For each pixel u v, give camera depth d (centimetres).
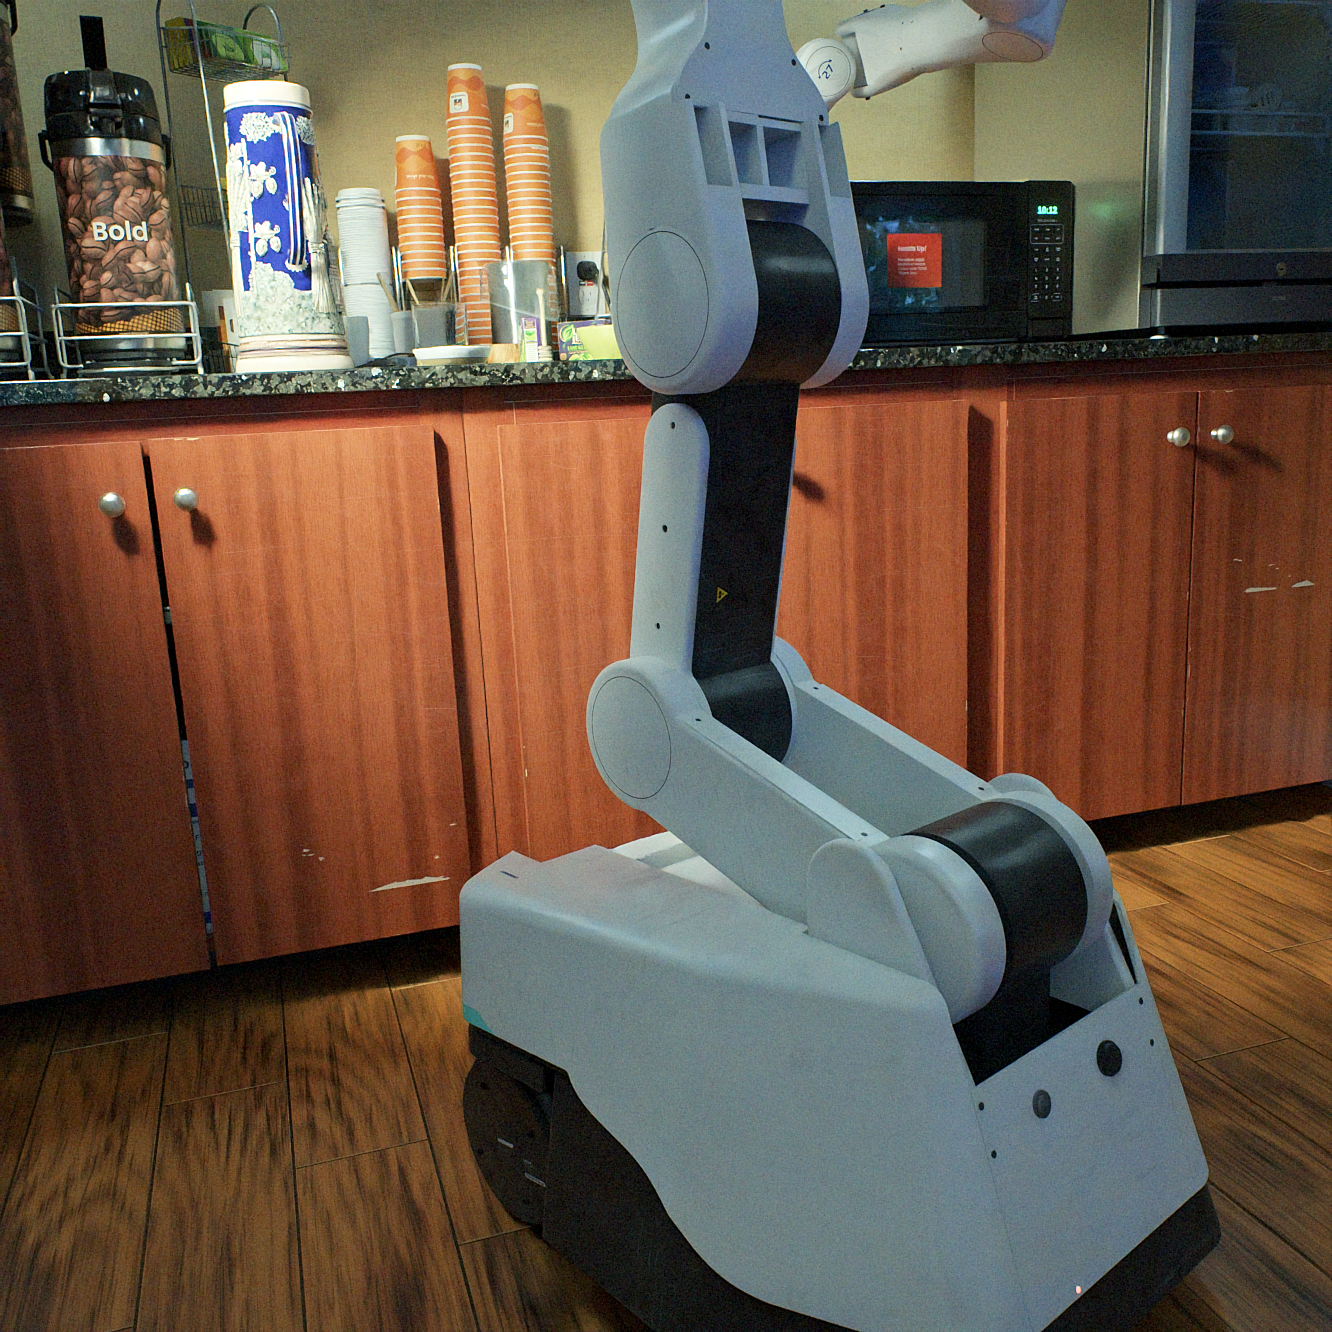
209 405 162.6
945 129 255.7
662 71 108.3
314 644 170.5
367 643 172.7
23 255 208.1
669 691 121.3
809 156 115.6
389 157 223.2
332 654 171.5
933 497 196.4
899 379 193.1
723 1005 103.0
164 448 160.0
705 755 117.7
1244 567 218.4
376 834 178.2
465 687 180.2
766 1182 101.2
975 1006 99.4
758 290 108.8
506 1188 130.1
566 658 182.2
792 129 115.1
